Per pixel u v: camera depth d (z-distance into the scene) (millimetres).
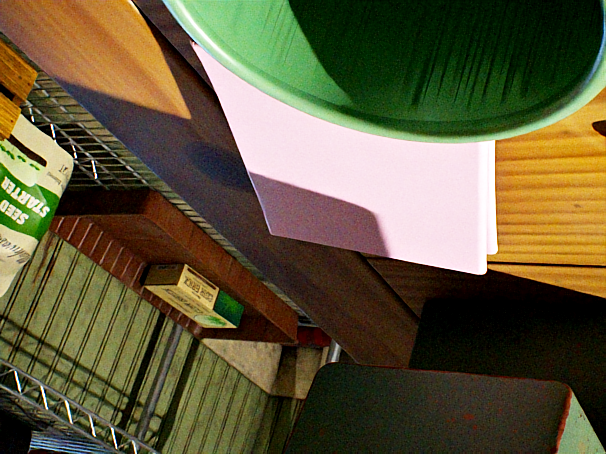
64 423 1682
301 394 2980
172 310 2410
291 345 2846
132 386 2567
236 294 2347
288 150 400
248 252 536
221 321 2368
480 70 238
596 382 462
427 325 516
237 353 2896
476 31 244
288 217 452
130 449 2451
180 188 492
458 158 372
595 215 412
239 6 235
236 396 2910
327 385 445
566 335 479
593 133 365
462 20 248
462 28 246
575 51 214
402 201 411
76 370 2415
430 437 408
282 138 394
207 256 2092
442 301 519
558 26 227
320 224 449
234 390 2902
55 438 1815
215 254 2115
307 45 244
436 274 498
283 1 244
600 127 361
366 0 252
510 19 241
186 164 469
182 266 2265
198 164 465
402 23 251
